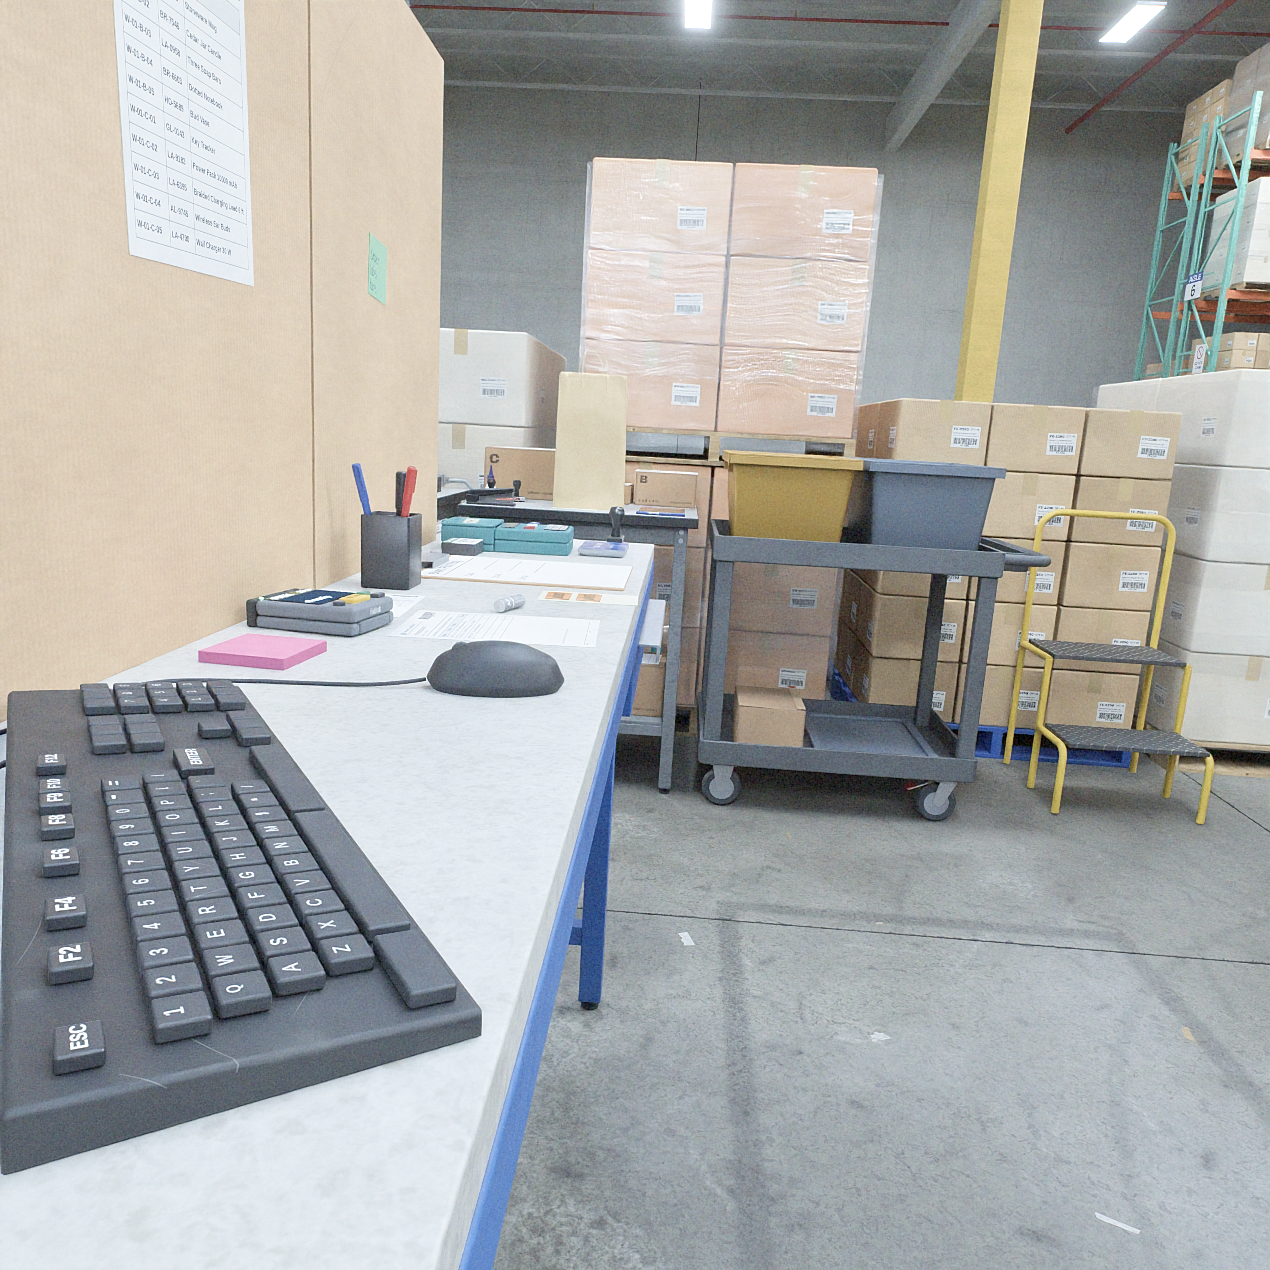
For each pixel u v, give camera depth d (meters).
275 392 1.013
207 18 0.826
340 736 0.641
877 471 2.866
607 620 1.082
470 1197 0.288
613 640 0.981
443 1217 0.258
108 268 0.712
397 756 0.609
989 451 3.524
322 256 1.115
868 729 3.413
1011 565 2.906
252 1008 0.313
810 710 3.575
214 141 0.852
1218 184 14.704
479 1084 0.311
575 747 0.645
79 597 0.704
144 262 0.758
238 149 0.897
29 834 0.424
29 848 0.411
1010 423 3.497
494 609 1.110
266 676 0.776
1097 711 3.686
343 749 0.616
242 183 0.909
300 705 0.704
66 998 0.312
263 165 0.951
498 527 1.608
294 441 1.071
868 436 4.077
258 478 0.987
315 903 0.378
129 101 0.723
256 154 0.935
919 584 3.639
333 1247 0.247
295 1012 0.318
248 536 0.972
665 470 3.609
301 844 0.429
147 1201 0.258
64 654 0.691
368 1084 0.308
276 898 0.378
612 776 1.865
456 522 1.606
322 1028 0.311
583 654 0.913
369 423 1.319
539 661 0.762
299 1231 0.251
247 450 0.958
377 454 1.362
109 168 0.706
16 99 0.606
